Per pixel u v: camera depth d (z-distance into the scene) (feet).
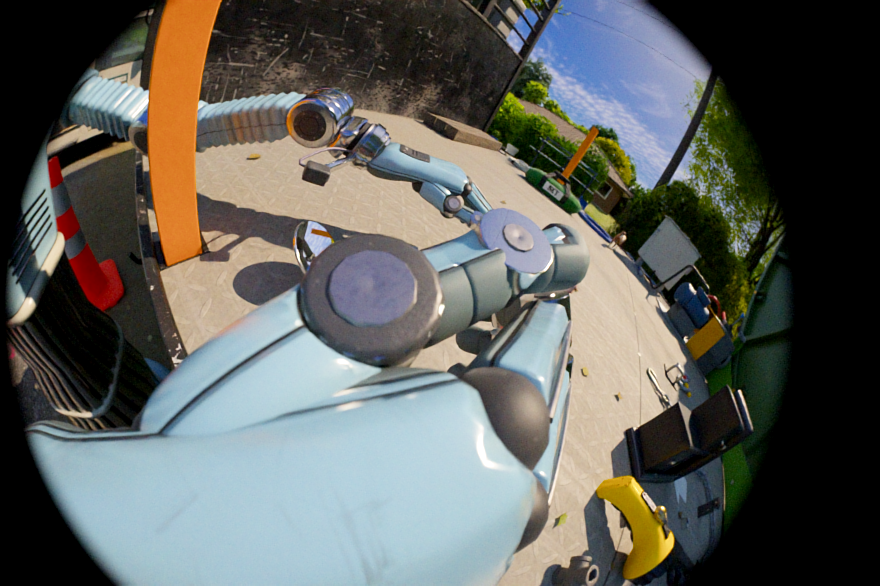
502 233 0.180
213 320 0.762
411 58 3.244
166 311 0.660
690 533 0.725
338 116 0.810
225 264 0.912
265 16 1.481
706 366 3.069
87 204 3.711
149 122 0.403
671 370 2.171
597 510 0.776
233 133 0.863
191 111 0.488
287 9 1.548
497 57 4.186
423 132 3.788
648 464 0.925
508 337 0.165
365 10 2.073
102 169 4.627
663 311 3.690
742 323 2.635
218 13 1.095
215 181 1.206
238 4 1.141
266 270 0.974
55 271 0.657
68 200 1.515
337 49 2.450
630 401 1.369
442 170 0.984
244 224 1.082
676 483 1.026
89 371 1.005
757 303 2.329
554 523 0.704
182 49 0.308
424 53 3.271
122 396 1.434
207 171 1.242
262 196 1.258
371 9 2.096
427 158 0.998
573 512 0.750
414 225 1.588
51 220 0.550
